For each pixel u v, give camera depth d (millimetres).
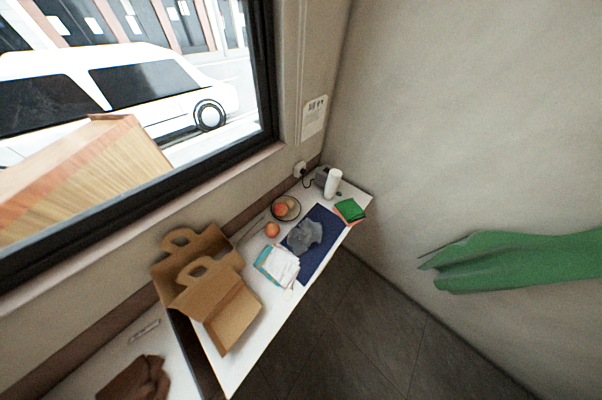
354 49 658
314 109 770
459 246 756
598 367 683
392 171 836
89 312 463
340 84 774
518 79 438
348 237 1493
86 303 442
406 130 689
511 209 596
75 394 495
